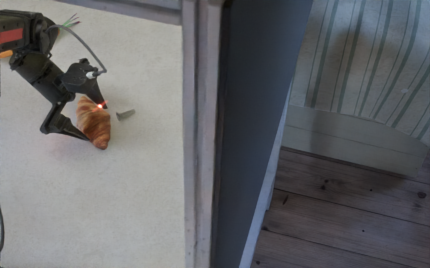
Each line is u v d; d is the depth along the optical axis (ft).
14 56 4.397
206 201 2.476
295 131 7.670
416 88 6.525
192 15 1.784
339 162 7.956
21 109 4.881
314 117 7.402
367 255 7.382
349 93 6.847
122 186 4.574
